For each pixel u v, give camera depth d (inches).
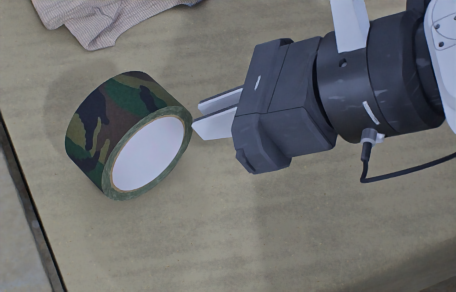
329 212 32.77
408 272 32.45
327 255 31.69
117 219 32.58
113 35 37.94
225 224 32.46
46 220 32.55
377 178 24.84
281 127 26.82
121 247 31.88
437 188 33.40
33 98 35.98
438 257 32.62
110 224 32.45
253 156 27.16
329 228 32.36
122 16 38.55
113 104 30.48
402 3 39.21
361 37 24.92
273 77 27.93
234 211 32.79
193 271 31.31
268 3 39.21
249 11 38.91
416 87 24.54
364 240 32.06
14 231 33.10
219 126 29.50
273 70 28.16
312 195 33.21
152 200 33.07
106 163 30.22
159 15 38.76
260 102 27.38
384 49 24.77
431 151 34.42
